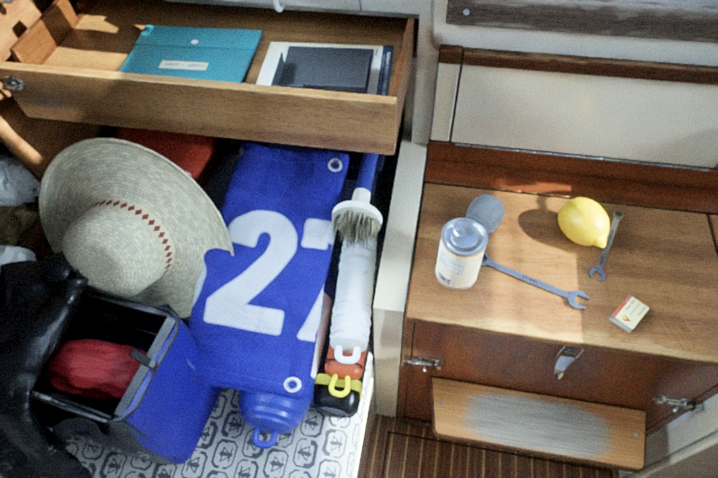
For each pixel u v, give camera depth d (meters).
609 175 1.000
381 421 1.375
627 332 0.820
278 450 0.928
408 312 0.855
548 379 0.997
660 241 0.919
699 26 0.730
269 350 0.852
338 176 0.933
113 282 0.814
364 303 0.910
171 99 0.762
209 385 0.918
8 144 0.896
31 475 0.829
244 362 0.847
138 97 0.771
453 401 1.056
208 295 0.847
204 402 0.914
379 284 0.902
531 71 0.847
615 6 0.730
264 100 0.730
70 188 0.872
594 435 1.007
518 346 0.905
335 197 0.921
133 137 1.036
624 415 1.027
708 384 0.891
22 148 0.924
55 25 0.877
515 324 0.835
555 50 0.815
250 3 0.887
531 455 1.312
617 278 0.878
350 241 0.893
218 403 0.986
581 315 0.841
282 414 0.857
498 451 1.325
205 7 0.942
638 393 0.974
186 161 1.007
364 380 1.017
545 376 0.988
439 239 0.939
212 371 0.846
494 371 1.013
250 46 0.852
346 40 0.866
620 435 1.006
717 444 0.910
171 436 0.824
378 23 0.892
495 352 0.942
